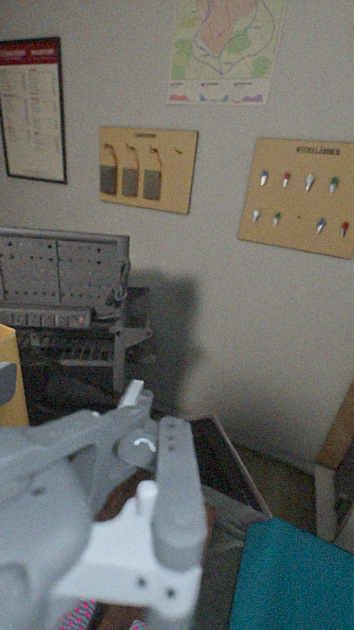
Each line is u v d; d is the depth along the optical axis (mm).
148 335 1076
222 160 1216
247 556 385
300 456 1572
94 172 1482
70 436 87
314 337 1317
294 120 1068
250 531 422
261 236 1244
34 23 1339
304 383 1415
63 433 88
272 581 351
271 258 1274
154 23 1143
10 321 939
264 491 1461
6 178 1738
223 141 1189
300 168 1100
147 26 1157
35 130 1533
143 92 1250
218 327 1502
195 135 1210
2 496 69
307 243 1180
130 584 63
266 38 1019
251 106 1107
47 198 1664
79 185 1546
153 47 1174
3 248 907
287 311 1327
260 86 1073
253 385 1538
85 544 64
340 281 1193
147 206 1412
